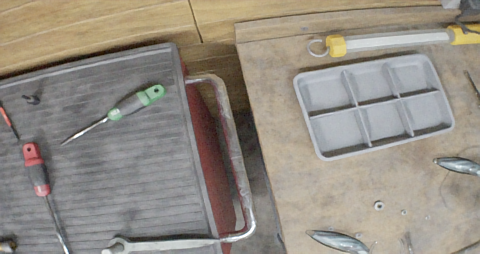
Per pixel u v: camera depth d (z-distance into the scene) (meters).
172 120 0.579
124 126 0.576
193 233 0.546
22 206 0.549
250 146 1.521
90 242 0.541
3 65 0.582
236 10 0.576
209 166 0.744
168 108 0.581
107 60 0.594
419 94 0.630
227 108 0.632
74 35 0.545
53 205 0.551
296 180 0.628
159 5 0.513
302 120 0.647
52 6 0.437
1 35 0.472
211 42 0.704
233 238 0.592
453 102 0.655
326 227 0.613
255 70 0.663
